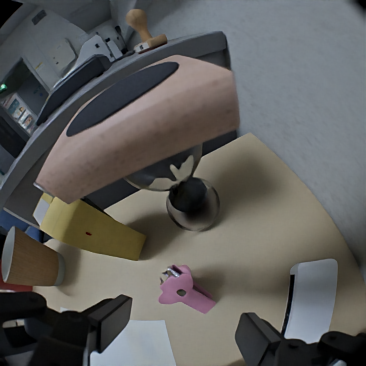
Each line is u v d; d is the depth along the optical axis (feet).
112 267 0.566
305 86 0.273
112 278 0.534
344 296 0.164
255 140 0.683
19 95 6.113
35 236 2.474
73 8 0.990
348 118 0.183
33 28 2.136
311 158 0.395
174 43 0.413
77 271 0.604
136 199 0.742
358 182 0.209
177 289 0.331
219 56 0.521
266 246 0.419
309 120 0.330
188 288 0.335
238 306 0.338
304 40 0.169
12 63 2.695
